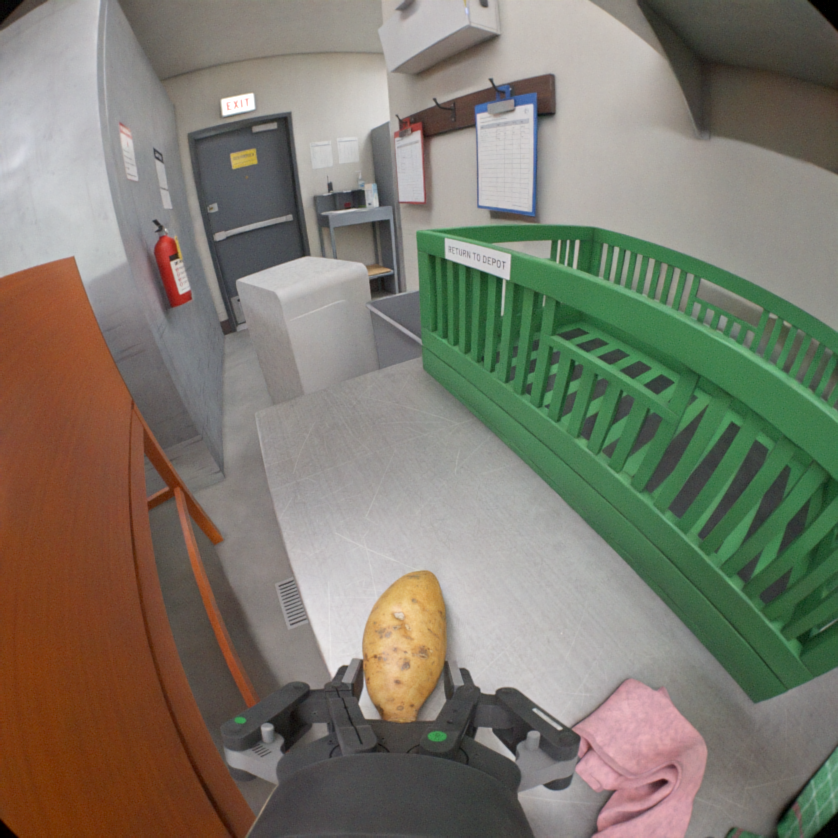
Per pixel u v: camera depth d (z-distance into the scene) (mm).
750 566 205
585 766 124
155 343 1054
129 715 173
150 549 511
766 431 337
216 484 1519
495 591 254
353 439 412
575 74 410
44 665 111
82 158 519
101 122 490
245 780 67
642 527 229
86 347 537
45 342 334
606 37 295
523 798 122
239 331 3124
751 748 85
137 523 510
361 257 3375
